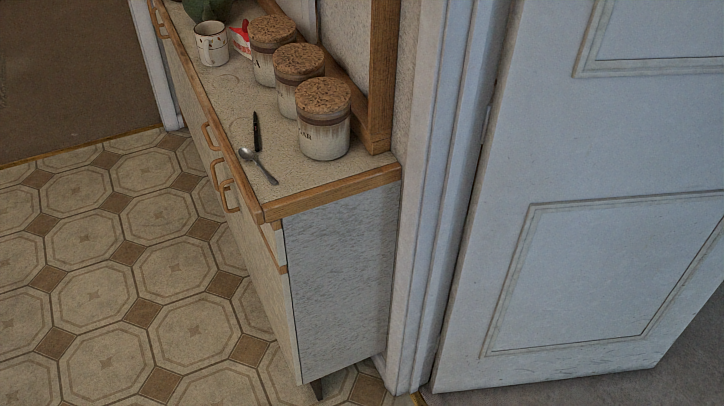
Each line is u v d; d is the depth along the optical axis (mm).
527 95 968
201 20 1549
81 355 1852
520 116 1000
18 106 2814
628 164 1121
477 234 1225
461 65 932
